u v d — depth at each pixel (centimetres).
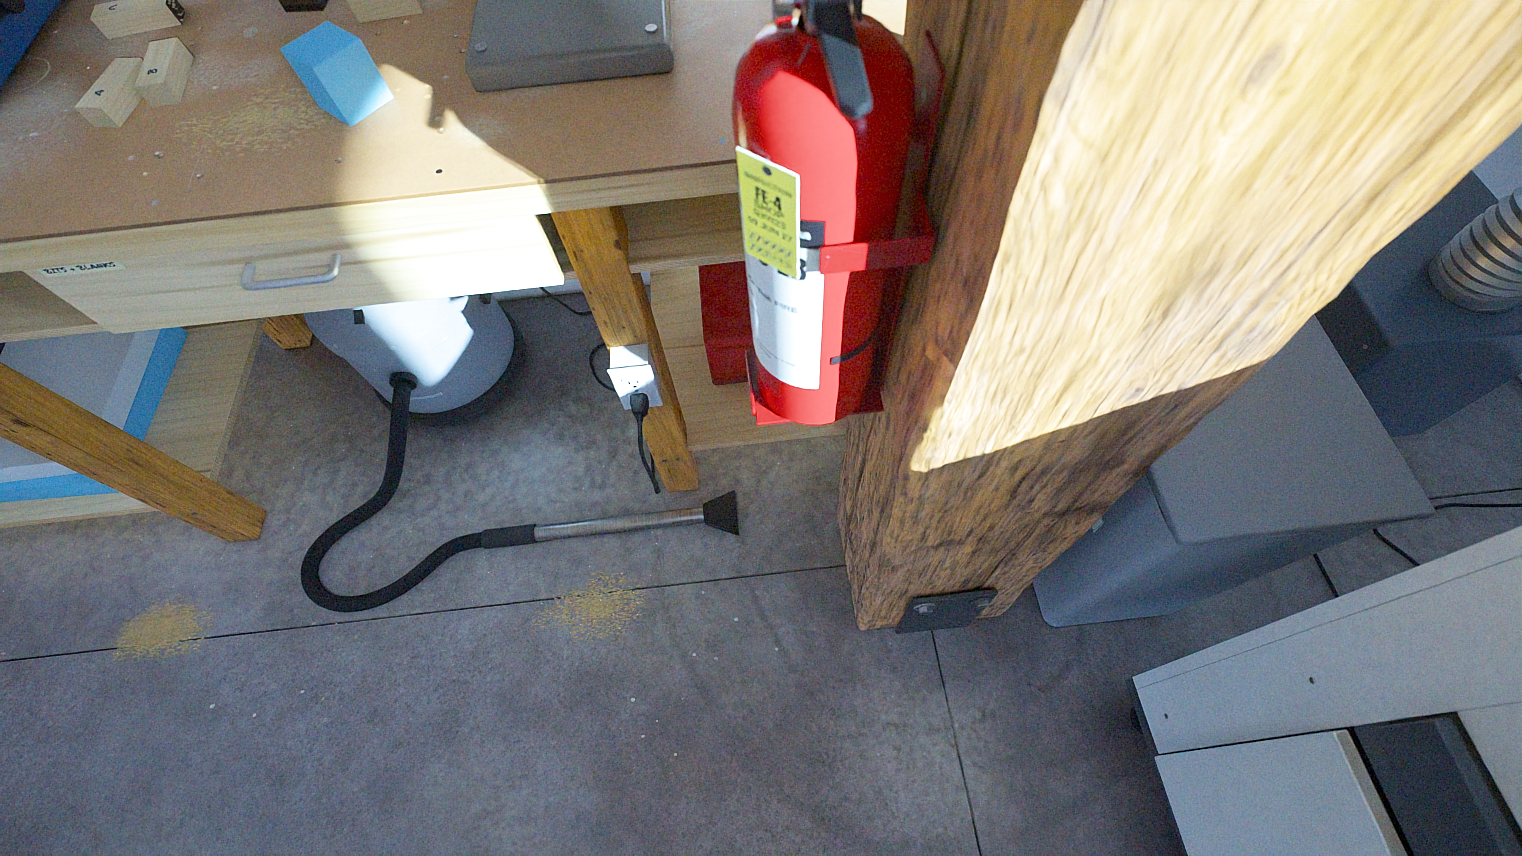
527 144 73.9
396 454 140.2
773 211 49.2
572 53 75.6
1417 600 63.4
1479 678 58.6
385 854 121.1
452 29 84.8
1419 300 116.5
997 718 127.0
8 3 79.2
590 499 152.1
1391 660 66.8
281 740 131.0
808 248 51.5
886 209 50.7
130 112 79.6
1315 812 76.2
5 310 90.9
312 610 142.9
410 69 81.3
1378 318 115.3
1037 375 56.3
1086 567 111.6
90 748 131.9
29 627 144.1
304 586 142.5
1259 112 35.3
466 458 158.5
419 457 159.2
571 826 121.8
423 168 72.8
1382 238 45.3
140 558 150.4
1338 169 39.4
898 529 86.3
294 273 81.5
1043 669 130.7
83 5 91.5
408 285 85.2
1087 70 32.2
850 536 126.4
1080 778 121.7
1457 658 60.3
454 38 83.9
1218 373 58.4
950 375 55.5
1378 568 136.8
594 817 122.3
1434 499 143.4
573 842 120.6
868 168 45.7
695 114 74.9
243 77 82.1
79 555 151.4
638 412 105.6
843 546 142.4
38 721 134.8
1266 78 33.5
